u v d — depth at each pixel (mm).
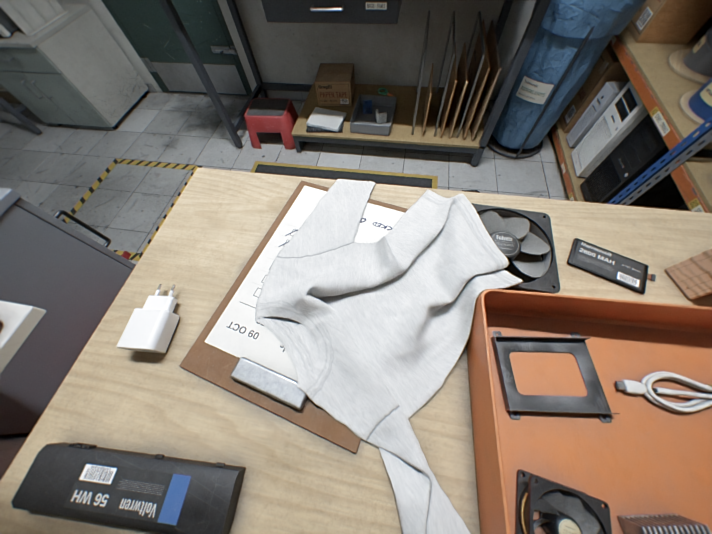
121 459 254
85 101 1884
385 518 238
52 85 1813
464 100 1747
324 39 1799
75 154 2007
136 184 1817
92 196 1783
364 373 280
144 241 1583
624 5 1063
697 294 307
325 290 313
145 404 292
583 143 1513
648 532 207
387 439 260
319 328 308
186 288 358
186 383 301
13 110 1980
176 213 422
